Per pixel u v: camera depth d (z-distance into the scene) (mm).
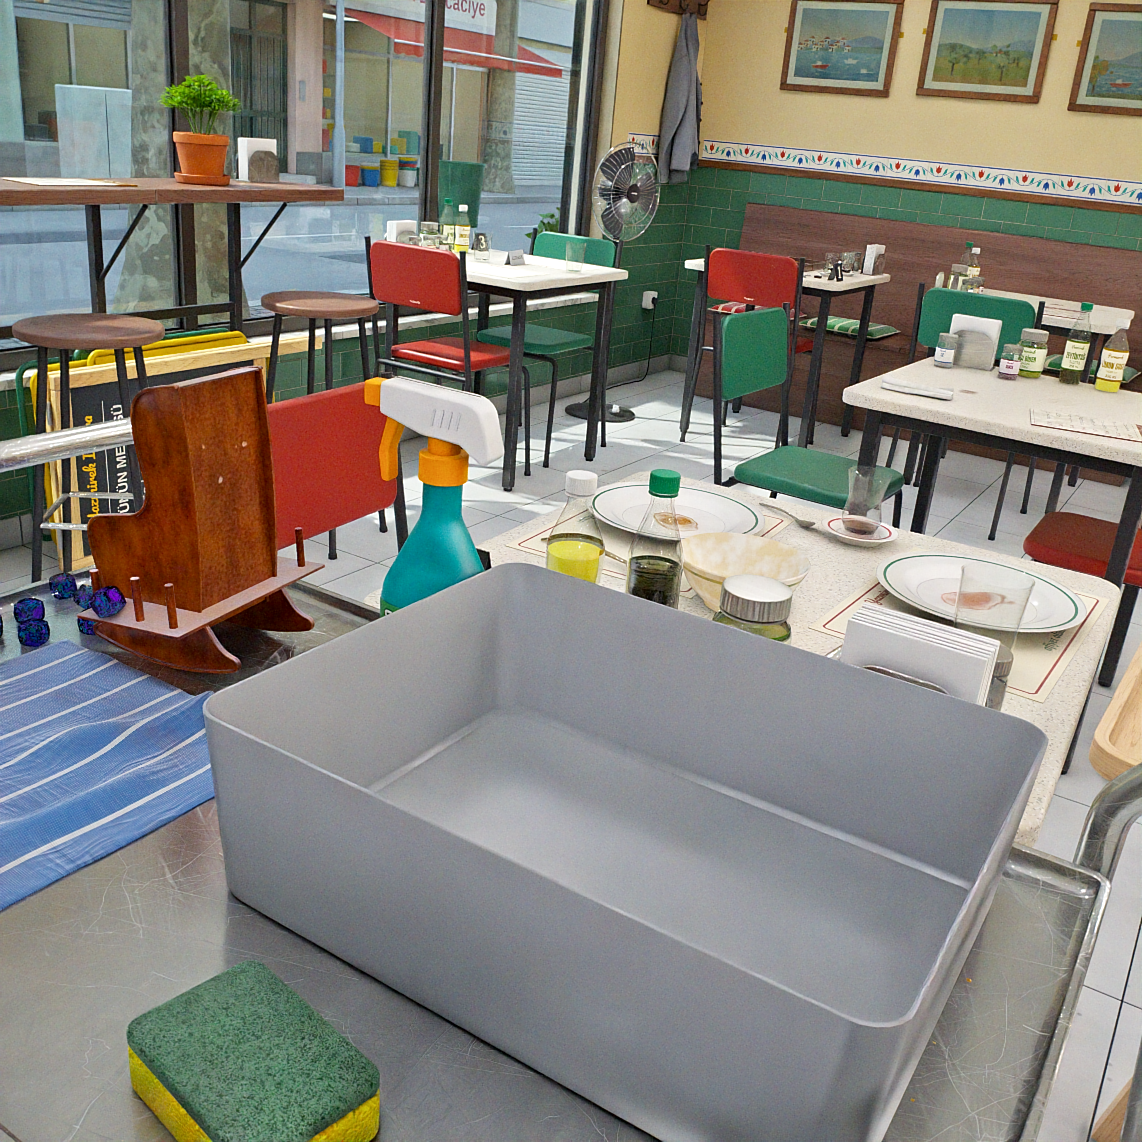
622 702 747
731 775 715
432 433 727
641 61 5248
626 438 4834
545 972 466
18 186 2609
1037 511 4336
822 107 5487
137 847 616
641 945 430
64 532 2869
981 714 620
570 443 4680
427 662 708
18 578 2954
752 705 695
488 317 4552
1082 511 4390
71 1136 441
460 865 473
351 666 645
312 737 630
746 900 616
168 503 765
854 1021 386
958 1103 495
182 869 602
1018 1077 512
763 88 5616
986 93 5055
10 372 3062
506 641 778
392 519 3627
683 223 6032
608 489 1552
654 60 5343
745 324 2836
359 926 528
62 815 622
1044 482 4750
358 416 1741
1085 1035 1710
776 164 5681
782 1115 419
